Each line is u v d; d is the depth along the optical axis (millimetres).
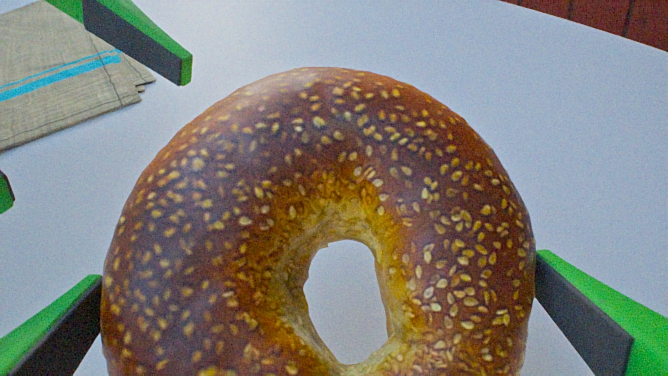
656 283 152
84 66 311
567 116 230
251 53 311
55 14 410
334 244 178
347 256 173
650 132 216
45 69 315
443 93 254
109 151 237
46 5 437
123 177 219
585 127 222
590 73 261
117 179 219
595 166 200
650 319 77
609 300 84
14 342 77
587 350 86
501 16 330
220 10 381
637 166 198
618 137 214
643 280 153
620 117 227
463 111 239
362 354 143
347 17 346
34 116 264
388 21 335
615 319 79
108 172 223
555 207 183
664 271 155
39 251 186
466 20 328
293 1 382
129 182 216
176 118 256
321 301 159
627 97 240
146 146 237
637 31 673
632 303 83
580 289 91
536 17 326
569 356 136
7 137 250
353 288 162
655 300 147
